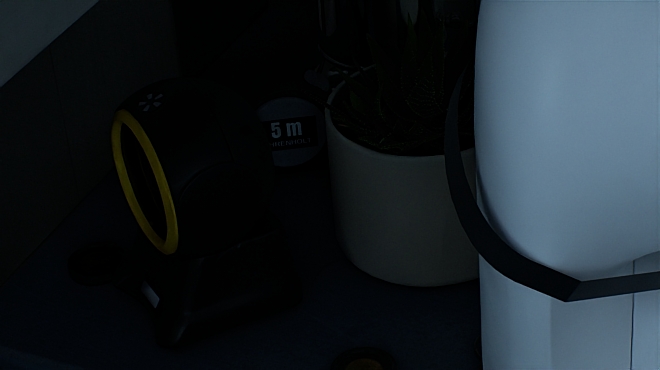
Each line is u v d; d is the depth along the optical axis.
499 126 0.374
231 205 0.882
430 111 0.930
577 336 0.411
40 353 0.930
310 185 1.056
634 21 0.353
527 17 0.363
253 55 1.207
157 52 1.390
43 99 1.483
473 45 0.962
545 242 0.381
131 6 1.374
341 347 0.915
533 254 0.385
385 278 0.954
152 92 0.886
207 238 0.886
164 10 1.361
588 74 0.356
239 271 0.917
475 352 0.897
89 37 1.414
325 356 0.910
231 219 0.887
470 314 0.931
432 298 0.946
